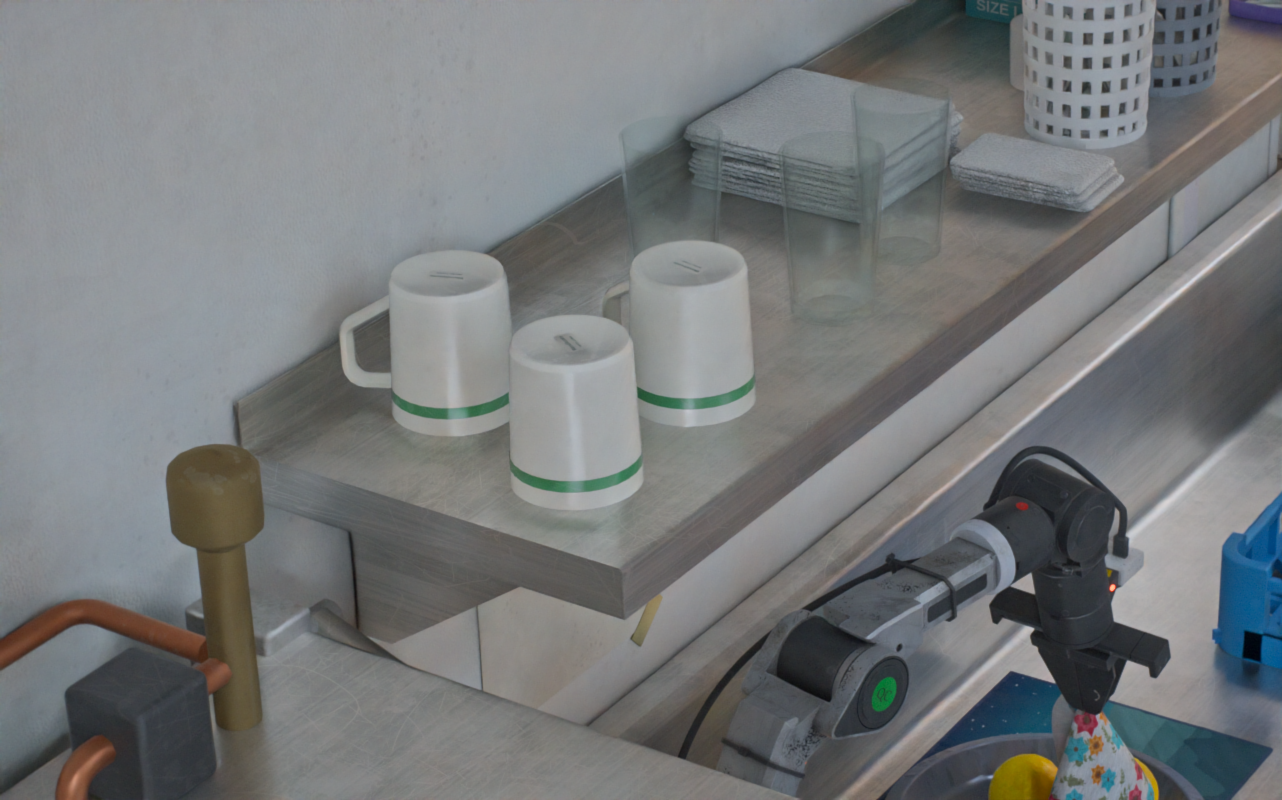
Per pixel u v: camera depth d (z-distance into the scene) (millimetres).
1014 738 2832
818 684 2311
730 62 2472
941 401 2913
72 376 1926
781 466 2058
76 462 1947
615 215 2375
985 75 2624
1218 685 2960
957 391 2935
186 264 1990
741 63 2486
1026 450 2538
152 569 2031
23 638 1907
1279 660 2978
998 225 2357
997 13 2729
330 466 2050
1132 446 3178
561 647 2461
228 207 2011
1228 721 2906
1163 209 3232
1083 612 2516
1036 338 3051
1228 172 3352
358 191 2119
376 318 2168
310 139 2064
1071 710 2647
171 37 1929
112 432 1968
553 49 2269
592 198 2344
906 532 2801
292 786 1843
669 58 2398
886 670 2301
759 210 2392
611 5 2317
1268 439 3387
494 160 2240
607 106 2343
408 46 2127
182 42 1938
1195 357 3261
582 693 2506
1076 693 2610
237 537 1827
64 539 1954
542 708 2462
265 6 1995
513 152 2257
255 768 1860
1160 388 3203
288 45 2023
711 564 2629
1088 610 2516
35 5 1826
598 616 2496
